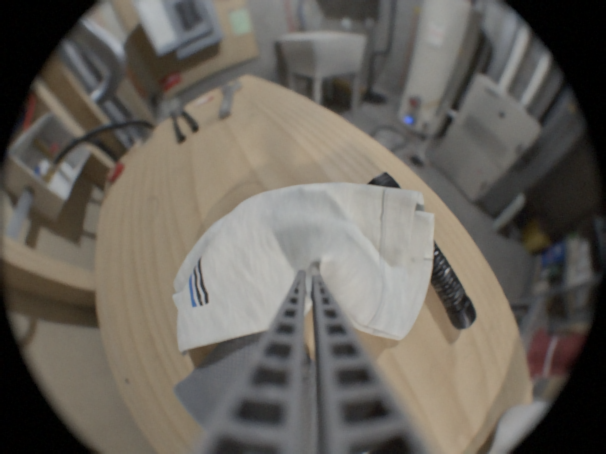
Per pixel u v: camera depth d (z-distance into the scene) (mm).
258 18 662
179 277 130
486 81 357
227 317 103
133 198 206
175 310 130
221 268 110
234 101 276
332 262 85
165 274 146
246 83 319
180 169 207
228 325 101
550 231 473
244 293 108
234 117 243
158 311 130
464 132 744
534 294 448
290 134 202
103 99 280
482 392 55
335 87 1536
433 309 108
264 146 198
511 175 586
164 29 327
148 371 101
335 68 943
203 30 526
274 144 197
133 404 75
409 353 98
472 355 80
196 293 104
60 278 79
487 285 103
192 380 98
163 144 256
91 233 228
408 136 1353
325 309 56
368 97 1721
